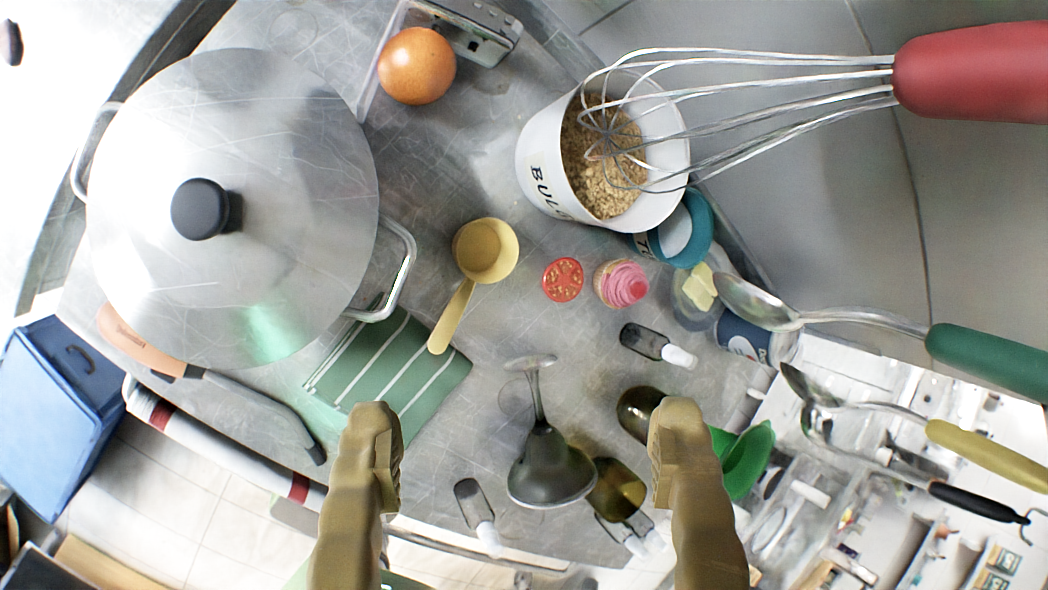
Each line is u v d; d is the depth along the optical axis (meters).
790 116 0.314
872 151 0.272
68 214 0.267
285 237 0.232
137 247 0.189
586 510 0.592
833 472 1.601
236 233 0.216
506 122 0.427
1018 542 0.767
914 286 0.356
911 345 0.446
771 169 0.398
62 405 0.597
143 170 0.182
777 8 0.227
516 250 0.417
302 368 0.384
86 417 0.636
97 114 0.172
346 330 0.398
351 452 0.116
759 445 0.577
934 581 1.050
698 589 0.064
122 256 0.187
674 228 0.499
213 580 1.106
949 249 0.273
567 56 0.414
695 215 0.503
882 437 1.381
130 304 0.197
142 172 0.182
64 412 0.601
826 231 0.414
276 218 0.227
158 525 0.992
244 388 0.349
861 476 1.350
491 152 0.427
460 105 0.402
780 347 0.542
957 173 0.210
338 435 0.412
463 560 1.574
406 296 0.419
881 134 0.250
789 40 0.245
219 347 0.230
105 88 0.237
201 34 0.330
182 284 0.207
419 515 0.472
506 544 0.540
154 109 0.180
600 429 0.566
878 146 0.262
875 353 0.545
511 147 0.435
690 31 0.306
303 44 0.323
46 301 0.734
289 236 0.233
